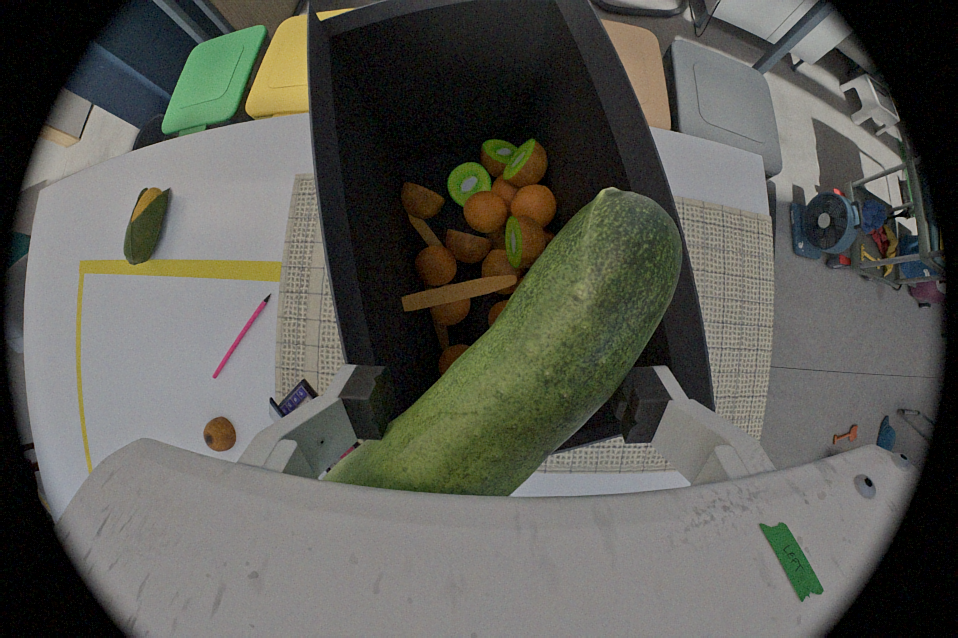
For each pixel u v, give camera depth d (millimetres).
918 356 1041
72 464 438
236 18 757
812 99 1093
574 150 249
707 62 551
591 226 74
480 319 403
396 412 199
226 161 426
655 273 68
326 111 171
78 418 436
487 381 79
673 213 144
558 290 74
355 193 206
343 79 213
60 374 441
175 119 593
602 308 69
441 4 183
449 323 367
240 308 421
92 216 440
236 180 424
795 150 1098
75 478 438
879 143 1068
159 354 426
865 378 1067
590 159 224
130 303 431
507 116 353
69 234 444
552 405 72
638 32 557
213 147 428
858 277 1077
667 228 69
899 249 899
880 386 1059
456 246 352
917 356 1041
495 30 218
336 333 412
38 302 449
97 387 433
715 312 396
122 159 438
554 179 324
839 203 831
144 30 550
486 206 332
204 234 425
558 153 290
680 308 158
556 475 403
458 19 201
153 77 674
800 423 1084
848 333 1077
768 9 806
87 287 437
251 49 588
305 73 578
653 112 555
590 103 195
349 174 200
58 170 1259
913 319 1048
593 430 176
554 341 72
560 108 250
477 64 257
